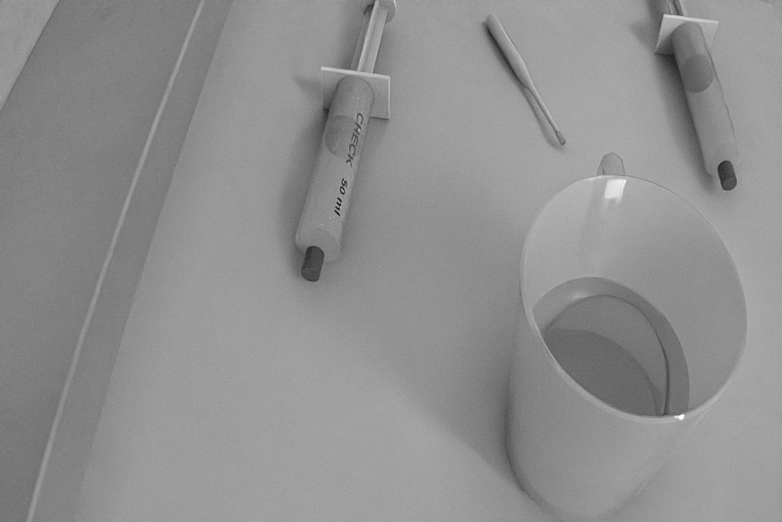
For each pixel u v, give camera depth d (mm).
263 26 584
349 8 595
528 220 480
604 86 549
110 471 388
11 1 293
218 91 544
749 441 396
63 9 329
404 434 402
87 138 283
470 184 496
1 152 280
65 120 289
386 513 379
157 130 288
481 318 441
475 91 543
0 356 230
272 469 391
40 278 247
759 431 399
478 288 452
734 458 390
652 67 562
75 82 301
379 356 428
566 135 521
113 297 258
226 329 437
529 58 564
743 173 505
